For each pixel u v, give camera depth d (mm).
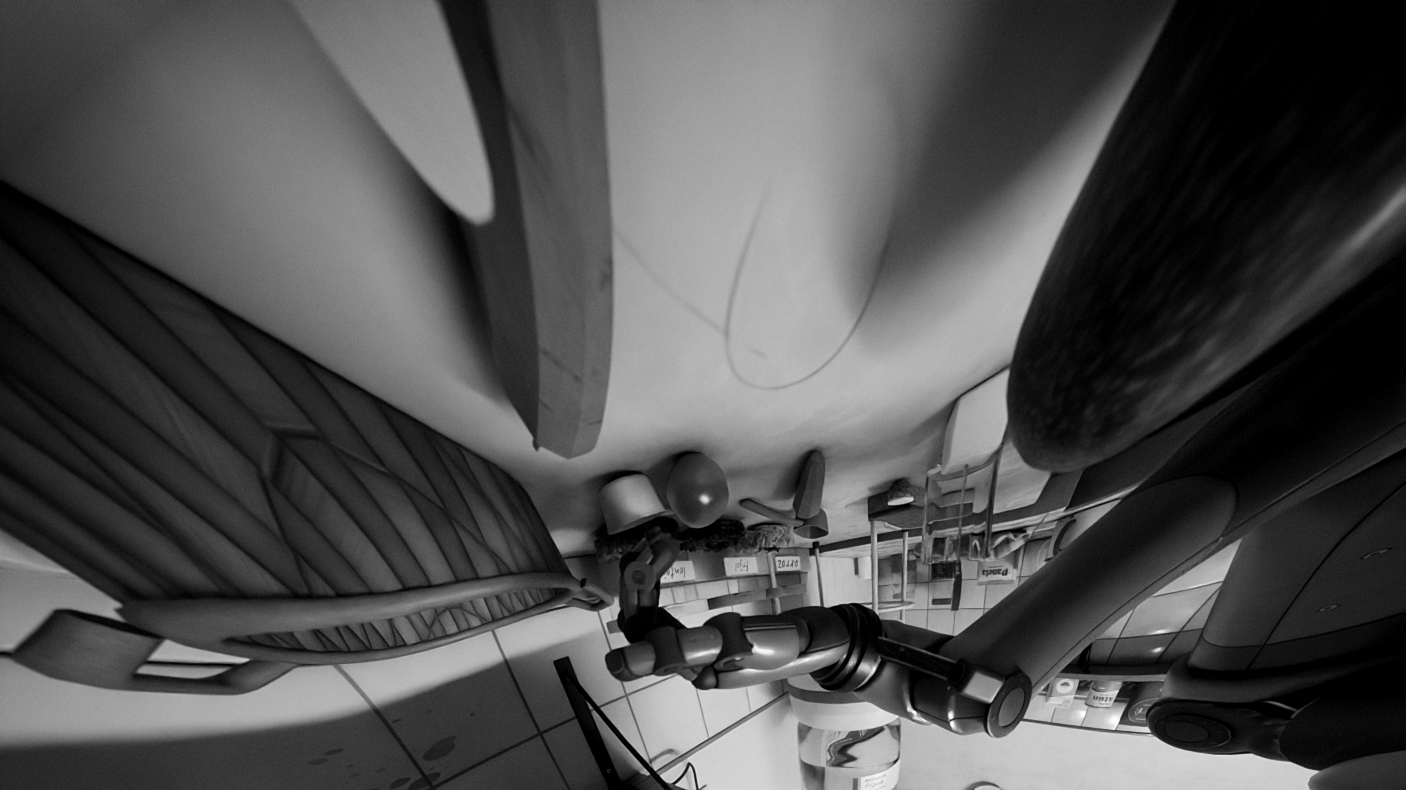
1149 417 79
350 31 55
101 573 104
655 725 548
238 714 212
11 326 87
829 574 891
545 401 87
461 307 90
